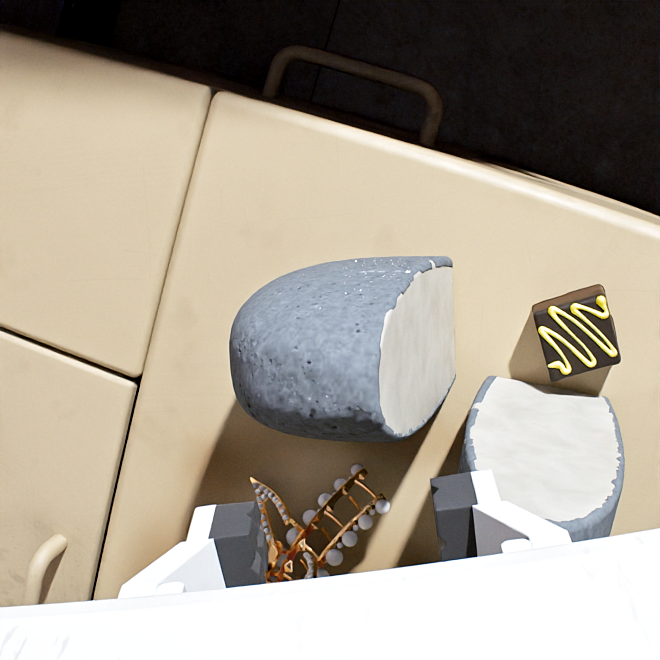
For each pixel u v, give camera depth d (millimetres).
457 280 372
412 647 142
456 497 199
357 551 402
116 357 410
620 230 355
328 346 267
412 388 303
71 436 424
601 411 349
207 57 947
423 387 319
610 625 138
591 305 345
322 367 266
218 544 199
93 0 898
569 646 136
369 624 149
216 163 385
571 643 136
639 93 863
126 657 149
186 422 409
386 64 910
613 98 869
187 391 406
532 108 888
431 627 146
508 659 135
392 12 899
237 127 380
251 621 154
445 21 890
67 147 398
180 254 395
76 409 421
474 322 373
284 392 275
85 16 895
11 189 407
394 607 152
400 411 288
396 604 153
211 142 383
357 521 374
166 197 392
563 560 156
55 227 406
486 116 898
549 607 145
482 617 146
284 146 377
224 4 933
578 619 141
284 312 285
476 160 465
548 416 337
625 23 854
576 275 361
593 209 357
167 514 419
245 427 403
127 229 398
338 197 376
